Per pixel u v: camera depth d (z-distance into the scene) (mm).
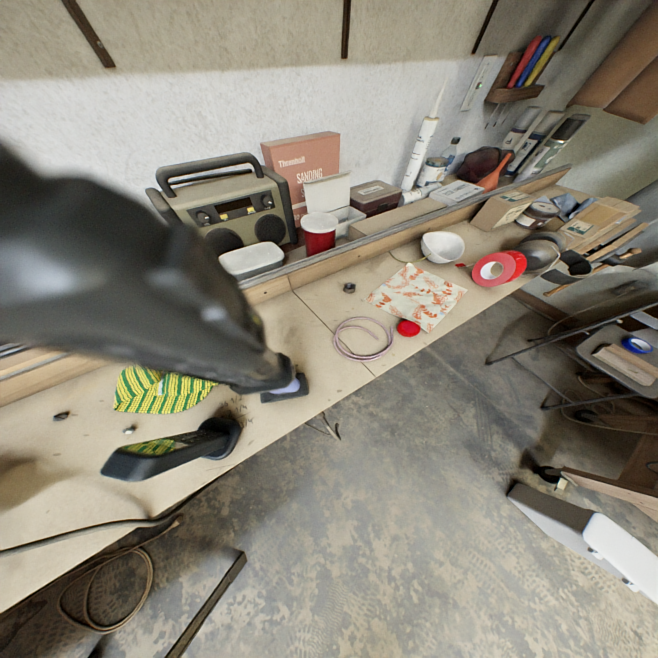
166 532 839
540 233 473
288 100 418
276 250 436
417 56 469
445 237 526
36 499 258
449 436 1046
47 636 694
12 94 271
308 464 974
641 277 1052
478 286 479
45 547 234
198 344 55
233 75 354
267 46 347
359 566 790
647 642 698
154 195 357
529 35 563
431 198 623
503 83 630
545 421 1090
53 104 292
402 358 372
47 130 306
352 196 576
